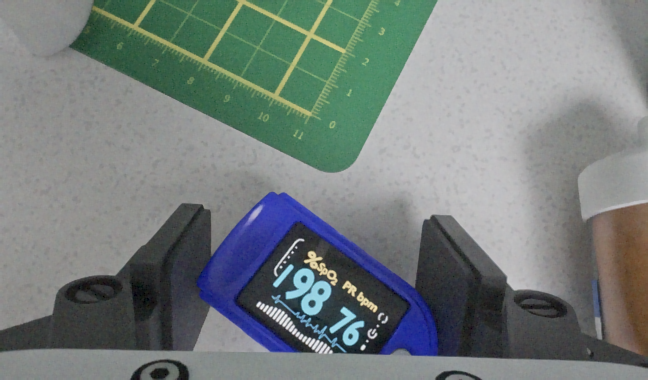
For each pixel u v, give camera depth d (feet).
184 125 0.487
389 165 0.496
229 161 0.482
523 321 0.264
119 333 0.228
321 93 0.499
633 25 0.564
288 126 0.488
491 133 0.514
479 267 0.311
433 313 0.379
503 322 0.283
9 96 0.479
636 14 0.569
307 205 0.478
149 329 0.276
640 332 0.364
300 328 0.350
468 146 0.508
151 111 0.488
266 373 0.170
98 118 0.481
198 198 0.471
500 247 0.485
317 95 0.499
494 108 0.521
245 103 0.490
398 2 0.533
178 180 0.473
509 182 0.502
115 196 0.464
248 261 0.361
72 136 0.475
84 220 0.456
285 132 0.486
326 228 0.373
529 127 0.519
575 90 0.535
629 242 0.382
